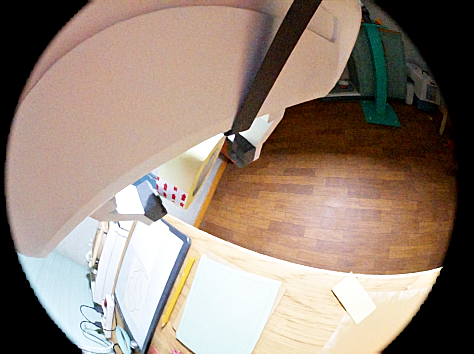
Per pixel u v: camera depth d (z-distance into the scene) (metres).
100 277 0.277
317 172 0.894
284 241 0.789
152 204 0.063
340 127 0.934
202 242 0.182
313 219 0.756
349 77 0.976
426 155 0.286
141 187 0.068
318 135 1.036
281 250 0.767
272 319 0.084
